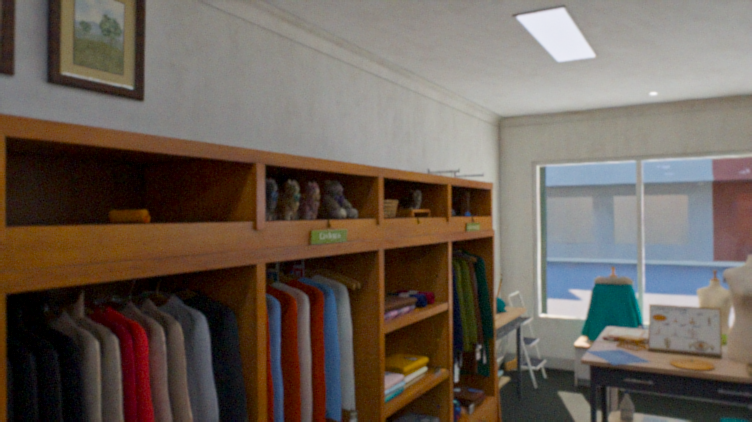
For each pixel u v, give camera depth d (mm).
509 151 7178
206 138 2933
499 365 6703
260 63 3302
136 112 2569
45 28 2215
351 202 2898
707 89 5604
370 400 2843
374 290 2832
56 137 1415
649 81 5236
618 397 5784
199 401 1900
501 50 4193
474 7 3314
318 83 3805
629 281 6162
